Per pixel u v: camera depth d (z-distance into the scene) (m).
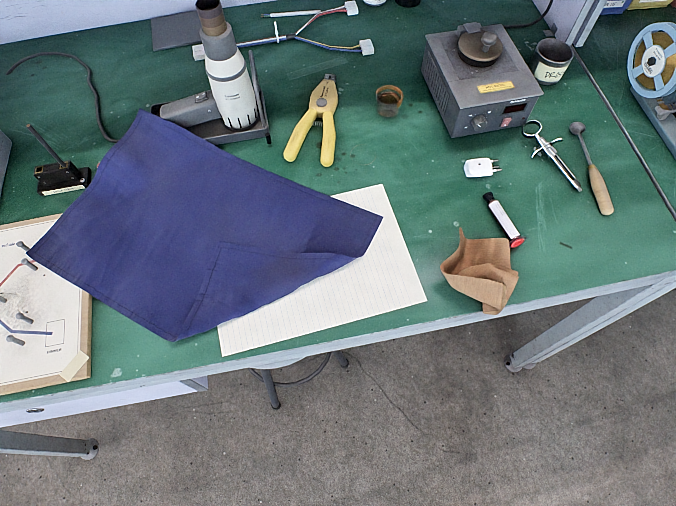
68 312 0.614
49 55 0.861
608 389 1.331
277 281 0.636
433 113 0.789
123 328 0.617
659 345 1.389
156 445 1.263
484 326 1.420
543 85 0.821
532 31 0.888
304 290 0.642
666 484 1.212
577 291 0.642
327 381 1.345
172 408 1.309
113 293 0.638
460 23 0.897
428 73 0.782
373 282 0.647
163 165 0.731
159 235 0.680
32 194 0.715
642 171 0.735
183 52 0.859
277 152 0.750
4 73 0.840
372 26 0.891
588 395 1.324
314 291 0.641
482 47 0.711
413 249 0.671
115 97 0.808
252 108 0.737
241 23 0.896
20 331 0.601
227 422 1.293
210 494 1.209
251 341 0.609
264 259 0.660
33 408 0.651
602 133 0.771
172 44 0.861
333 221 0.690
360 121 0.780
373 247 0.672
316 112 0.766
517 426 1.287
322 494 1.210
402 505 1.198
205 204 0.704
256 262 0.658
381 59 0.849
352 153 0.749
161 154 0.730
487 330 1.414
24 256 0.652
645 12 0.922
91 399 0.669
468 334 1.408
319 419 1.297
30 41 0.881
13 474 1.223
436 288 0.643
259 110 0.710
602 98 0.816
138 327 0.617
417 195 0.713
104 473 1.229
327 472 1.235
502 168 0.736
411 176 0.729
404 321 0.622
